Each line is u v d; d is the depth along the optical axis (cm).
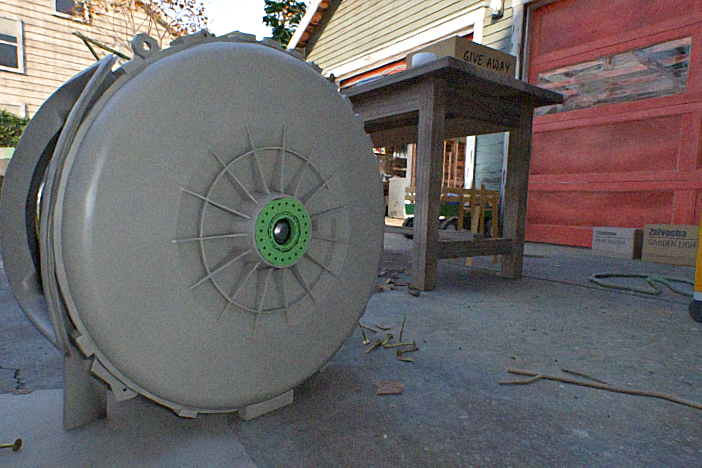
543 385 76.8
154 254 48.8
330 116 66.6
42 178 64.6
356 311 74.6
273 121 59.0
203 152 52.1
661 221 315.4
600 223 347.9
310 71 63.2
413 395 70.7
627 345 101.8
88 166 43.8
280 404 64.8
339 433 58.4
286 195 59.9
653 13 318.2
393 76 158.4
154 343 49.6
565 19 368.3
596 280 185.2
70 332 47.6
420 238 155.4
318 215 66.5
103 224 44.8
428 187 152.0
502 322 117.4
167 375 51.1
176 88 49.2
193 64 50.4
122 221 46.1
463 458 53.8
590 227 353.5
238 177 57.6
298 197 66.0
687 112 301.9
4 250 62.5
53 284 45.1
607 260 274.0
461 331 107.6
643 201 324.0
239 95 55.0
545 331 110.4
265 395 62.0
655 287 164.3
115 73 48.8
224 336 56.1
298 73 61.5
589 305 142.6
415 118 221.5
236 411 63.5
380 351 90.9
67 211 43.6
